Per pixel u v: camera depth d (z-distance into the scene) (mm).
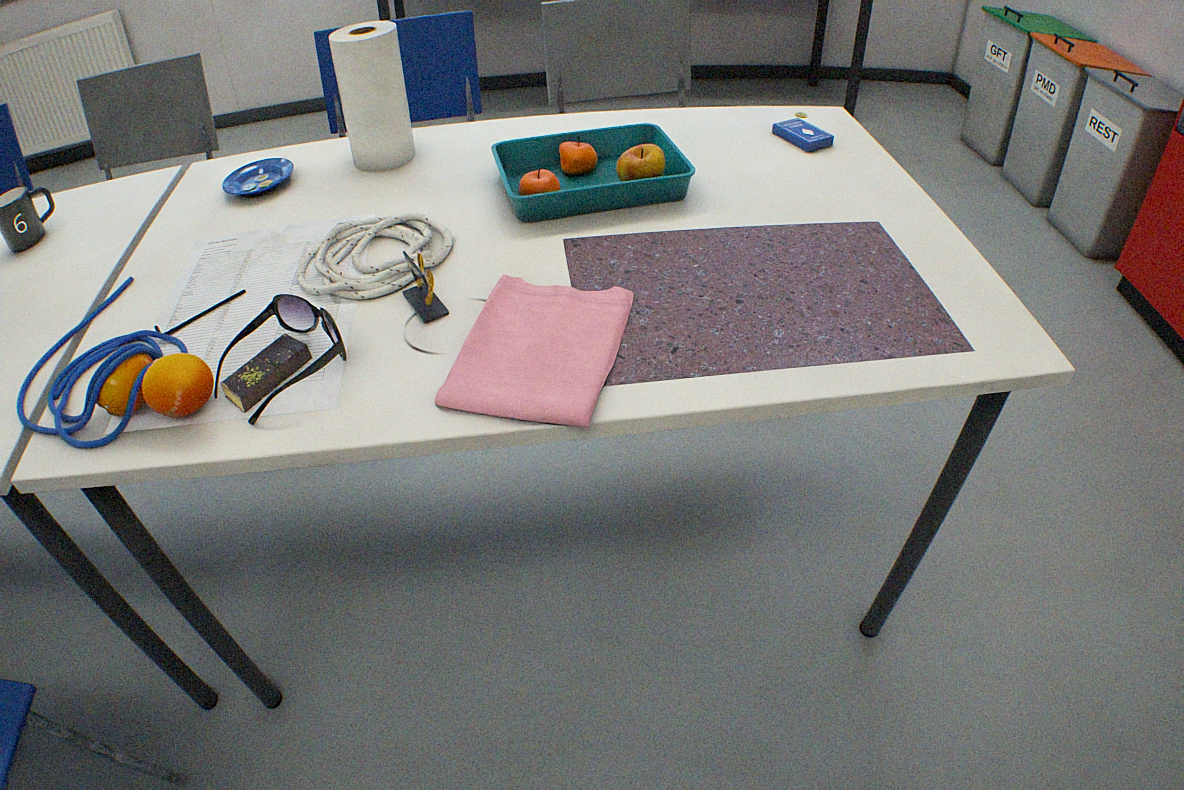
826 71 3459
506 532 1536
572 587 1440
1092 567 1424
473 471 1655
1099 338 2000
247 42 2946
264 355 788
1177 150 1762
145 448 715
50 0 2538
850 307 874
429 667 1312
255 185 1126
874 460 1666
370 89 1046
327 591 1425
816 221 1021
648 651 1338
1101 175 2157
